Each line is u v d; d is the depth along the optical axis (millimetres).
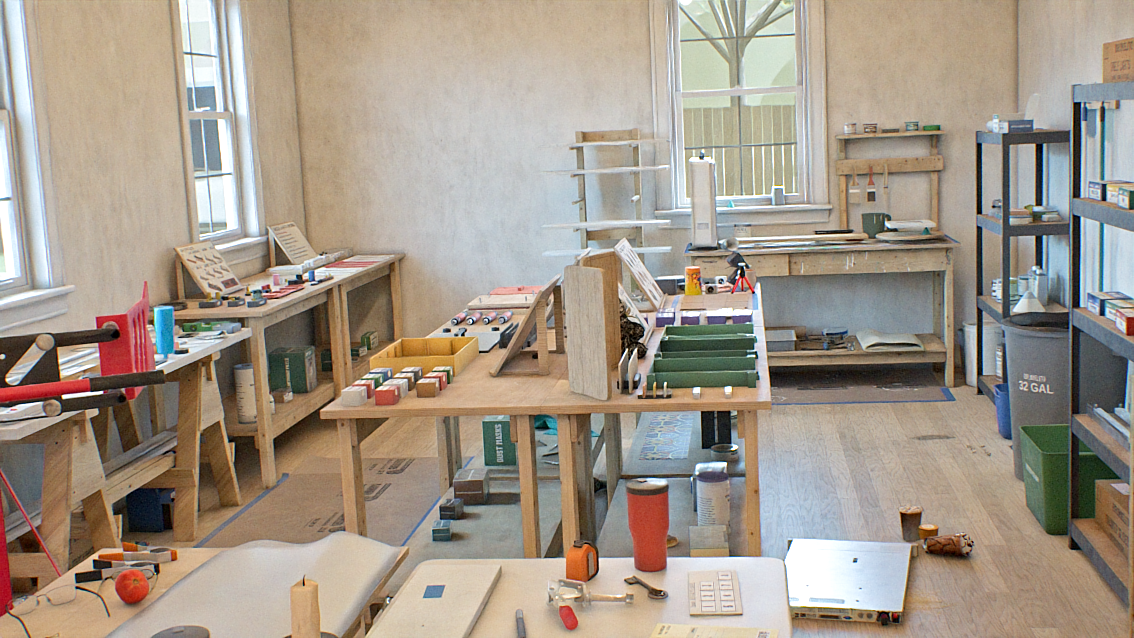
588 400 3854
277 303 6496
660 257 8668
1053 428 5502
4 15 5480
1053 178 7348
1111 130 6159
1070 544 4967
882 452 6507
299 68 8783
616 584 2601
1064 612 4359
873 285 8522
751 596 2499
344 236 8916
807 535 5285
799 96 8485
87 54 6020
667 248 8152
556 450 5693
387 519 5789
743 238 8128
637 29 8469
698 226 7979
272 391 7264
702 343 4527
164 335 5353
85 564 2832
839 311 8574
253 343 6288
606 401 3828
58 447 4611
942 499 5680
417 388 4011
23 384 3316
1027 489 5452
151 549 2842
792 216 8507
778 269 7926
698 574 2623
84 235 5944
